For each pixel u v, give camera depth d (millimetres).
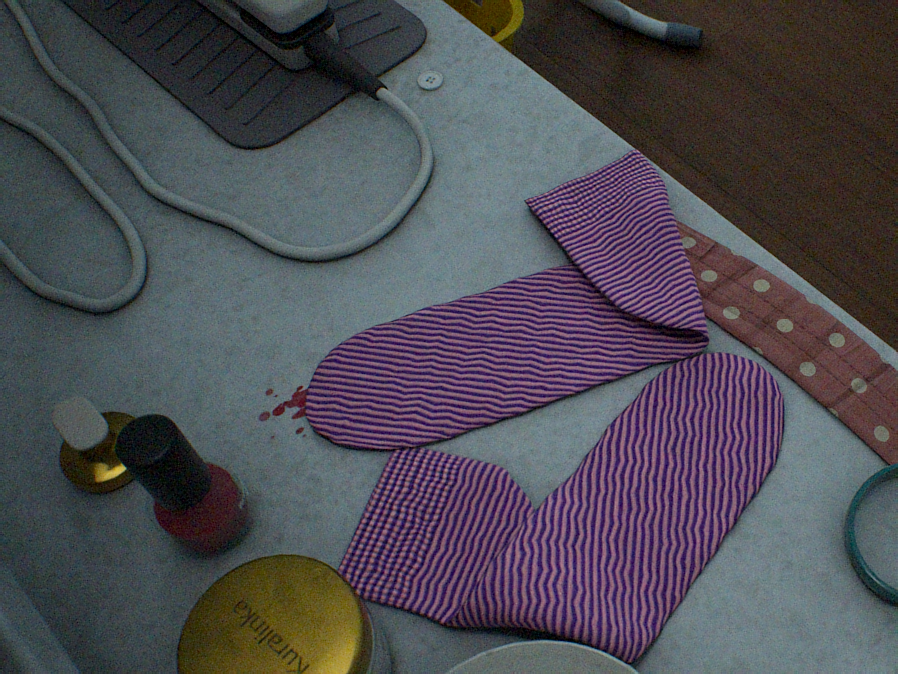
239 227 501
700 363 474
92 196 509
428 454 446
